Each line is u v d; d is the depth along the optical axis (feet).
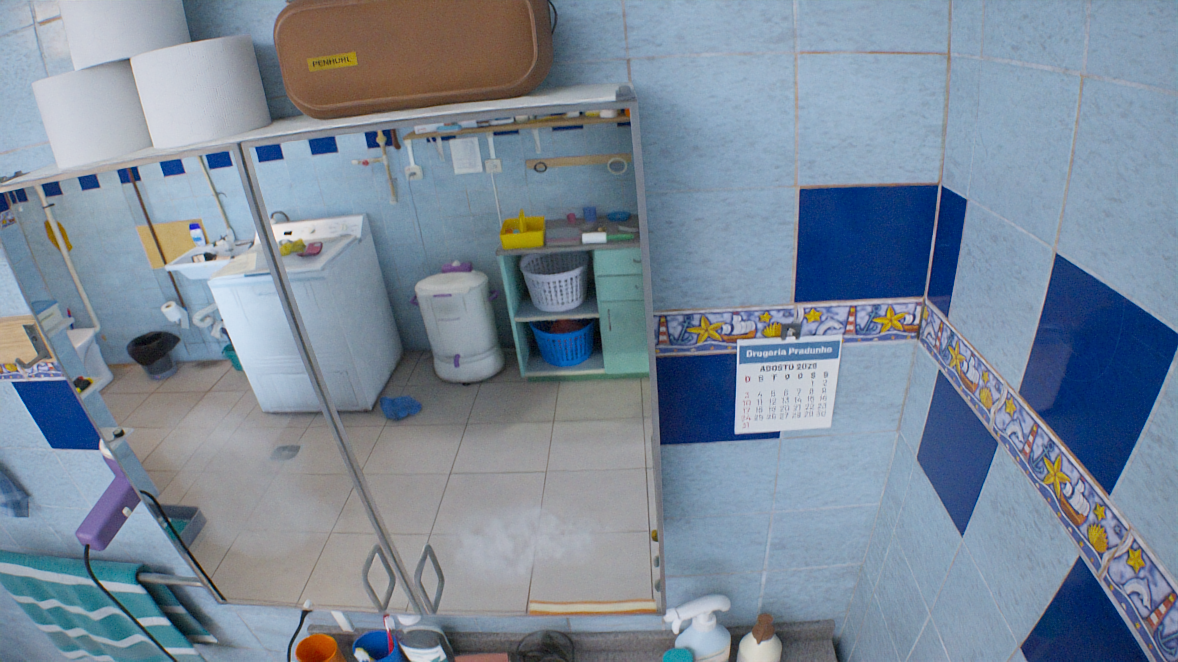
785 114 2.019
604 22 1.887
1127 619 1.170
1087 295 1.369
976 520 1.964
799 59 1.922
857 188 2.139
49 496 3.174
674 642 3.464
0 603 3.990
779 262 2.296
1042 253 1.549
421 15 1.560
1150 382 1.158
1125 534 1.220
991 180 1.766
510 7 1.567
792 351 2.461
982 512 1.925
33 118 2.039
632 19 1.880
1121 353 1.254
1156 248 1.115
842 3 1.818
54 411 2.814
